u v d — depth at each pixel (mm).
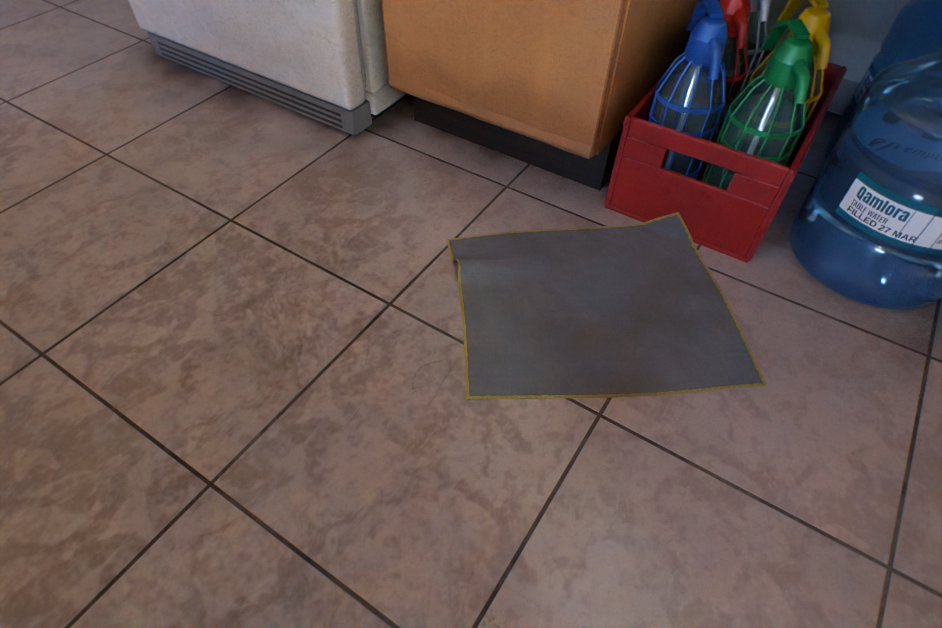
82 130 1139
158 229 955
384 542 631
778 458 697
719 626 580
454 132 1128
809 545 631
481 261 880
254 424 723
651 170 900
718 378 769
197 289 869
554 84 862
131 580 605
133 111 1184
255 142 1116
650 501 662
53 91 1233
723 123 860
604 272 894
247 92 1234
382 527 642
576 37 798
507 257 914
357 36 987
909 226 742
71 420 726
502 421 728
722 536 637
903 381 769
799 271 900
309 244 933
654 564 618
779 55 749
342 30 952
